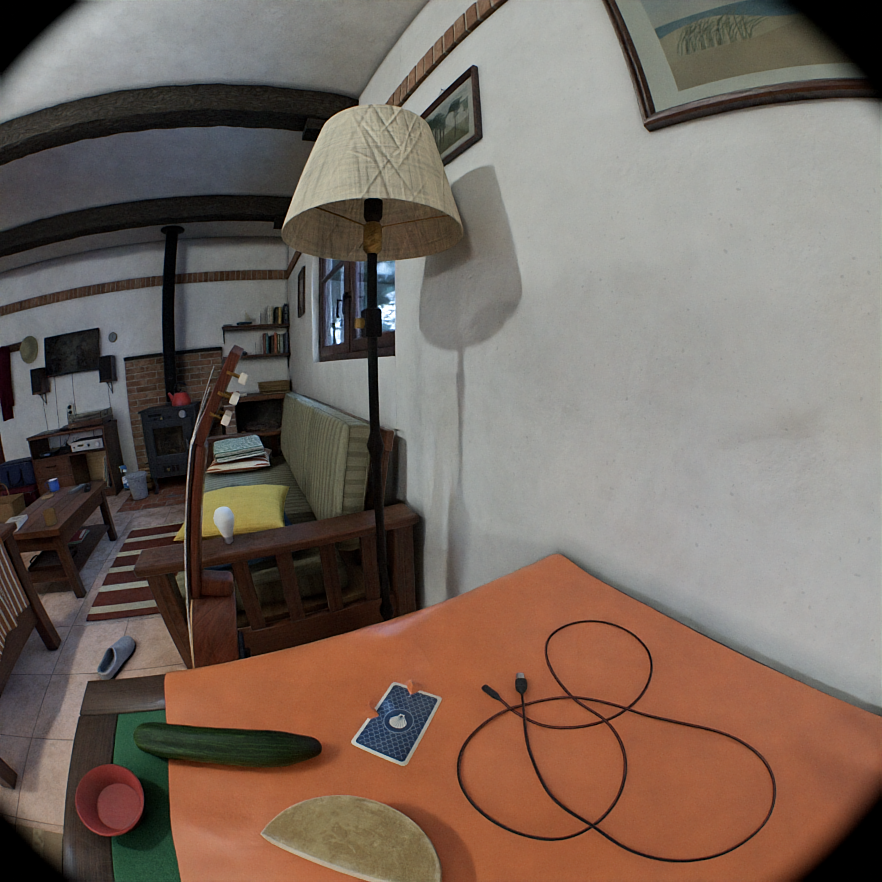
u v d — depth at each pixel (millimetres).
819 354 225
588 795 186
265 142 1529
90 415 2393
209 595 571
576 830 154
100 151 966
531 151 523
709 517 376
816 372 233
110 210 1587
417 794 205
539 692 317
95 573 1381
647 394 446
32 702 478
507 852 145
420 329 997
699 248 329
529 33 401
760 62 121
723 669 283
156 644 1039
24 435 2108
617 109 346
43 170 788
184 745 188
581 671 338
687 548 406
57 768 324
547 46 386
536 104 471
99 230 1632
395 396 1207
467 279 773
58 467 2141
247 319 3212
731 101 189
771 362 282
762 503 308
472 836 163
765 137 187
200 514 538
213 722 247
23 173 677
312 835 141
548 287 574
